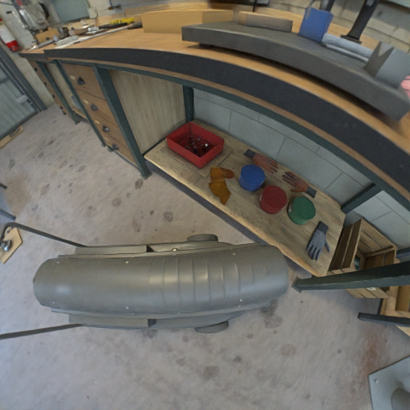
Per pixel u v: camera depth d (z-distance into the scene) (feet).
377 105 0.468
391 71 0.393
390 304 2.069
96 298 1.357
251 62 0.673
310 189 3.046
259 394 1.967
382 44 0.388
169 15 1.005
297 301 2.726
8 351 1.893
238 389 2.023
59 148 4.548
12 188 3.781
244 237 3.307
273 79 0.605
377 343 2.194
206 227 3.388
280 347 2.351
